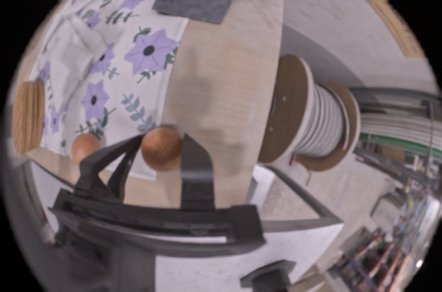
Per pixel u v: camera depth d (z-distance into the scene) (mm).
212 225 68
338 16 182
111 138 154
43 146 121
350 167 1241
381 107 571
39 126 97
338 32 264
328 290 1718
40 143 116
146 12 106
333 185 1258
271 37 143
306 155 697
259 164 900
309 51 508
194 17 120
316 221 349
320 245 350
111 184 100
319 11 213
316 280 740
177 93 153
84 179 66
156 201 188
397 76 192
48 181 169
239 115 170
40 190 164
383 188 1715
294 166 1069
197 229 72
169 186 184
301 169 1123
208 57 145
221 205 202
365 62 317
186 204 69
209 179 80
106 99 138
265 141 665
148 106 151
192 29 130
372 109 712
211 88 157
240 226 64
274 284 277
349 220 1614
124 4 88
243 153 184
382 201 1594
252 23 134
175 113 159
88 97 130
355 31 194
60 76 95
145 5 100
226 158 183
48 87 92
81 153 111
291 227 312
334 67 533
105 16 86
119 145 101
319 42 397
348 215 1548
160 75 143
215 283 330
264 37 143
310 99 378
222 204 202
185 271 292
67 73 100
